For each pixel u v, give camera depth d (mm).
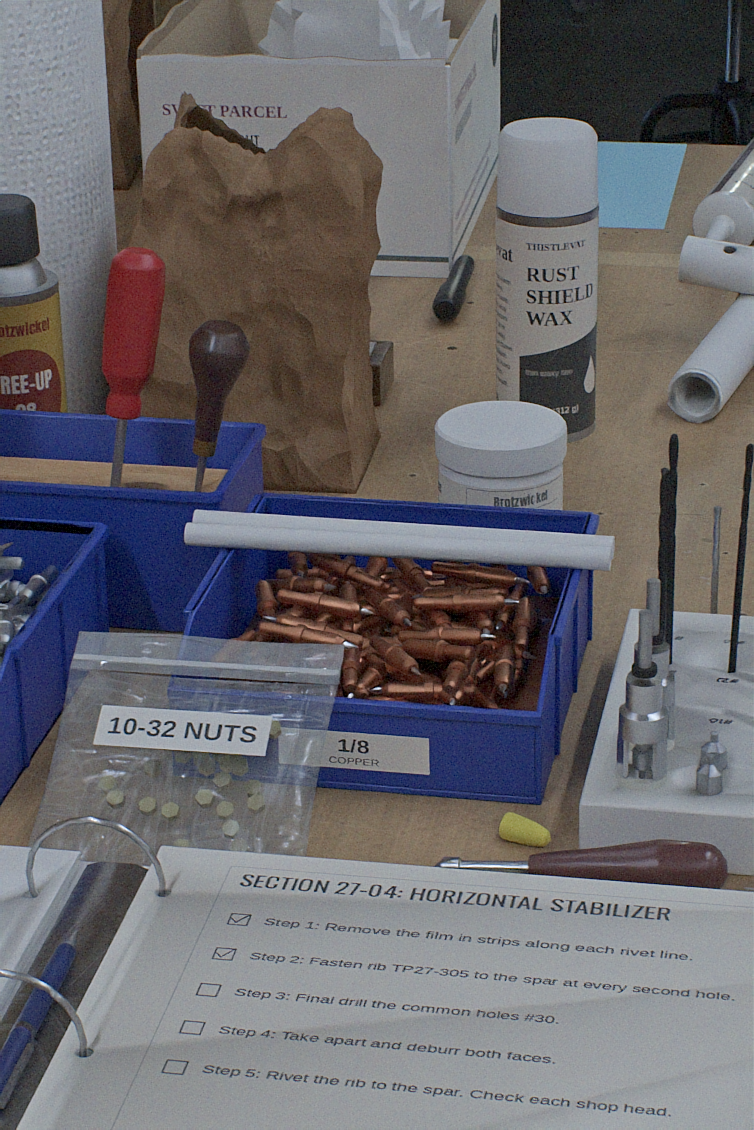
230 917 1164
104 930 1172
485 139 2211
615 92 6234
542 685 1279
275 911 1168
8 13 1563
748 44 6651
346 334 1614
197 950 1140
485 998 1103
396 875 1194
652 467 1683
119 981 1119
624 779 1236
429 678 1317
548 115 6053
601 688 1402
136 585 1466
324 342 1620
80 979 1137
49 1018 1109
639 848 1201
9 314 1548
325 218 1588
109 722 1269
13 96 1583
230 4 2302
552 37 6762
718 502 1629
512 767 1282
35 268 1560
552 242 1667
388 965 1127
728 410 1773
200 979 1120
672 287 2013
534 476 1458
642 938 1143
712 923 1153
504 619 1385
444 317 1932
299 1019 1091
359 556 1473
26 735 1322
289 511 1470
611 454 1705
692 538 1579
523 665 1364
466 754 1284
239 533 1397
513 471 1449
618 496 1641
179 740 1259
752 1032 1077
